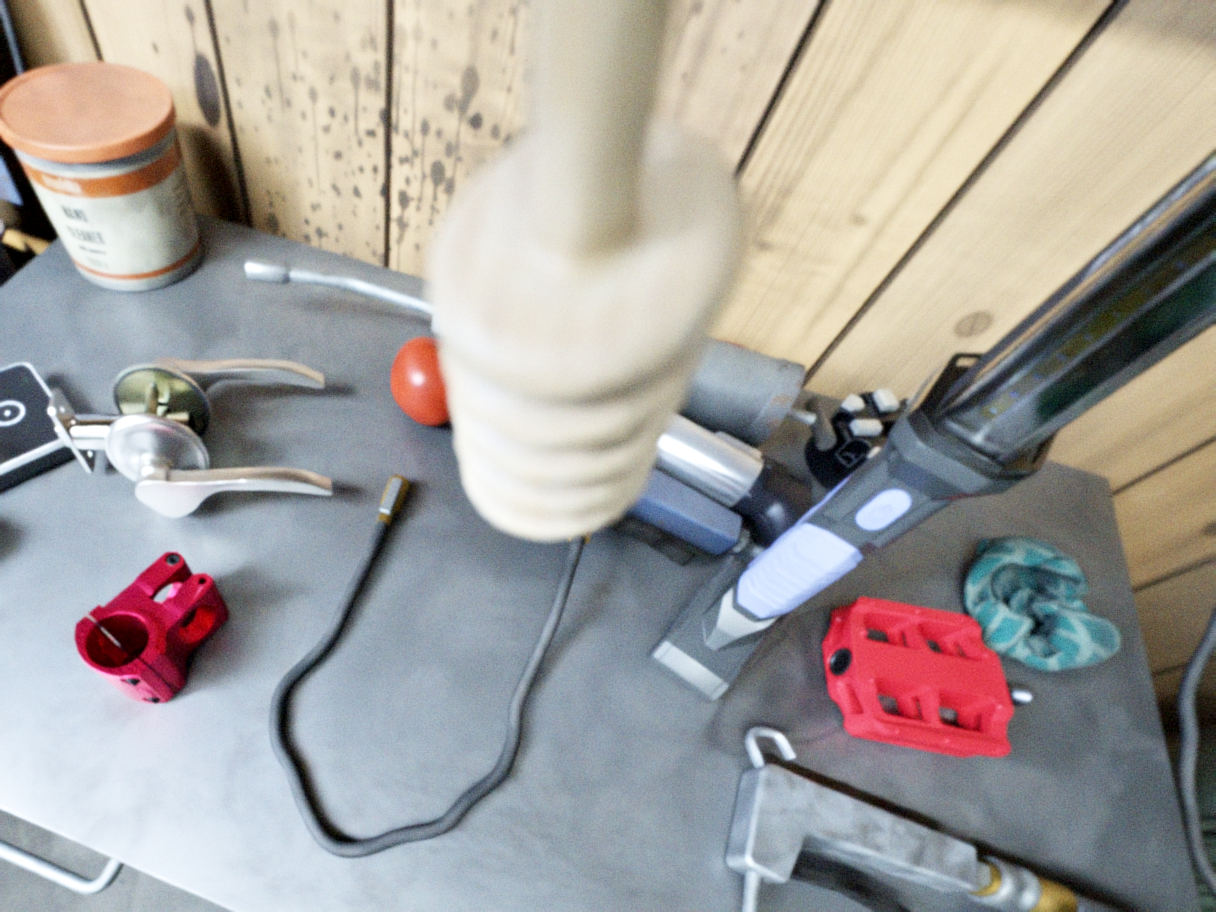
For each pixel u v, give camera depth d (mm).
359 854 291
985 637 365
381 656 348
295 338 467
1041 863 314
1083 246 362
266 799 309
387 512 374
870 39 322
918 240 394
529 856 303
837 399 468
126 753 315
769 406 391
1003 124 331
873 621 360
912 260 399
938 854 290
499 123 416
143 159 407
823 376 486
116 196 415
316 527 387
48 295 475
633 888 298
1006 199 357
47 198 424
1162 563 518
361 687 339
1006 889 283
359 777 316
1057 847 319
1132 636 382
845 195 382
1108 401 426
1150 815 329
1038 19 296
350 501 398
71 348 449
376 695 337
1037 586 382
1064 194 346
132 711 326
